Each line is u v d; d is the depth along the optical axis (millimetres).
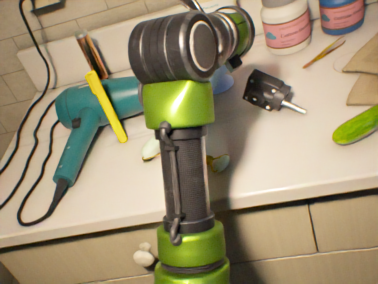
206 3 829
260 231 725
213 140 750
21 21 1002
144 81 502
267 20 833
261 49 908
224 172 686
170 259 506
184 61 457
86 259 811
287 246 743
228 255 772
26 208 779
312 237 724
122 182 747
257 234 730
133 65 491
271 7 816
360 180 605
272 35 847
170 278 502
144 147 753
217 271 507
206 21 482
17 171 871
